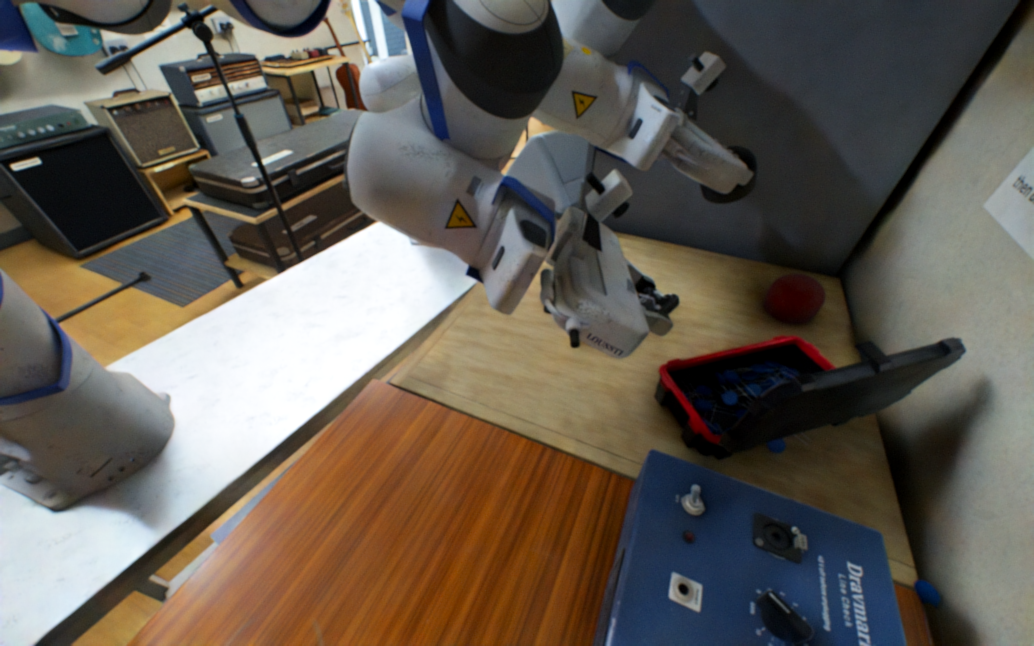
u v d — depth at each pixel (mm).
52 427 465
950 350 336
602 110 441
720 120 615
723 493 309
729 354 488
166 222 2677
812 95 553
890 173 571
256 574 342
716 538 285
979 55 470
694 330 572
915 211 547
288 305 811
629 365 521
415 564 348
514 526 372
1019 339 339
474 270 378
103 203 2348
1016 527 296
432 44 278
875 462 420
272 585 336
